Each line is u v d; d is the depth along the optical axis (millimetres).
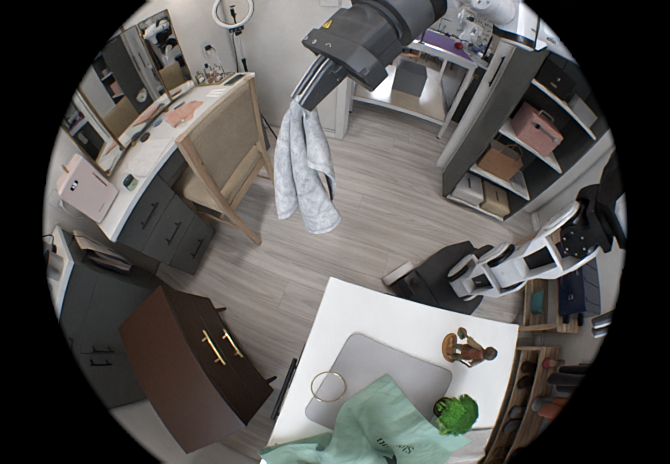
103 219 495
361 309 319
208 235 1158
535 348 742
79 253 382
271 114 1668
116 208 520
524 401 652
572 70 345
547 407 343
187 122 737
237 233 1309
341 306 321
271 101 1526
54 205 295
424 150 1738
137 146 687
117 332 505
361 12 120
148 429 393
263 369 941
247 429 740
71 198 305
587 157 661
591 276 503
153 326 490
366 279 1207
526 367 753
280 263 1232
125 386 469
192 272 1067
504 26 154
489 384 242
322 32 147
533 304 923
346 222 1372
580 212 270
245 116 713
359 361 277
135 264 923
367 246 1301
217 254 1235
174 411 357
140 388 579
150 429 404
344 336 299
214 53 945
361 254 1277
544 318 895
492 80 770
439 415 204
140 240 638
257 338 1022
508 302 1119
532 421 448
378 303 324
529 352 829
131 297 614
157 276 1119
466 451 170
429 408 233
